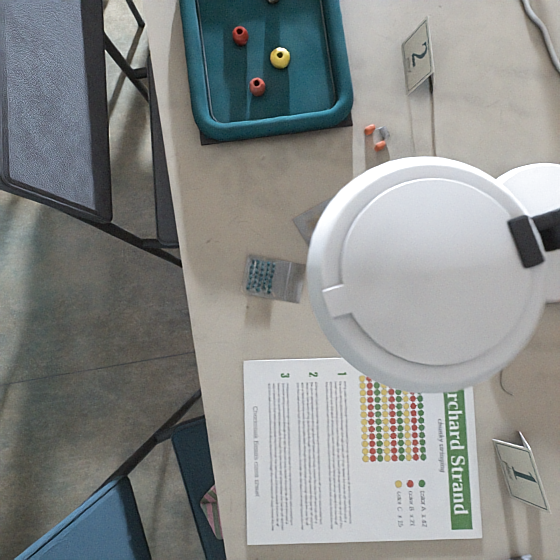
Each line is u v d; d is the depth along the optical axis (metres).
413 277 0.199
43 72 0.474
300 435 0.458
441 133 0.487
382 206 0.203
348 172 0.484
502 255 0.200
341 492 0.453
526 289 0.199
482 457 0.458
